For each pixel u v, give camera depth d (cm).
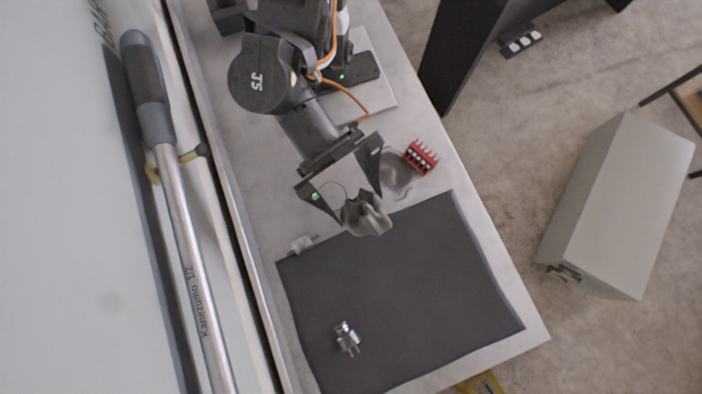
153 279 23.6
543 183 153.4
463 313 56.4
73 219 18.3
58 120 20.1
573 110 163.8
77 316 16.2
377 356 54.5
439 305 56.7
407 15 178.5
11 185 15.4
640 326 137.0
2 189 14.9
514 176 154.2
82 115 22.6
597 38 175.5
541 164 156.0
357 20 72.9
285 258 58.6
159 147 27.2
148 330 21.0
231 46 70.8
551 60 171.5
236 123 65.9
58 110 20.4
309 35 33.5
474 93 165.9
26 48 19.7
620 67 170.7
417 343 55.1
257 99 28.8
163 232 27.4
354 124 38.7
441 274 58.2
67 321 15.6
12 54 18.5
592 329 136.6
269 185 62.5
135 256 22.5
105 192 21.9
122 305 19.6
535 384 130.9
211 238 37.5
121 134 26.7
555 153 157.5
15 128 16.8
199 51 70.4
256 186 62.4
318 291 57.1
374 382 53.4
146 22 43.5
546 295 140.0
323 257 58.7
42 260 15.5
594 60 171.8
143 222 25.1
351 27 72.4
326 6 35.9
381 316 56.2
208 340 23.3
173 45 65.1
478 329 55.7
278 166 63.5
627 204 128.1
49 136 18.9
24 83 18.5
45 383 13.5
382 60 70.2
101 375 16.3
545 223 148.4
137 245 23.2
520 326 55.9
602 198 128.7
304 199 34.6
